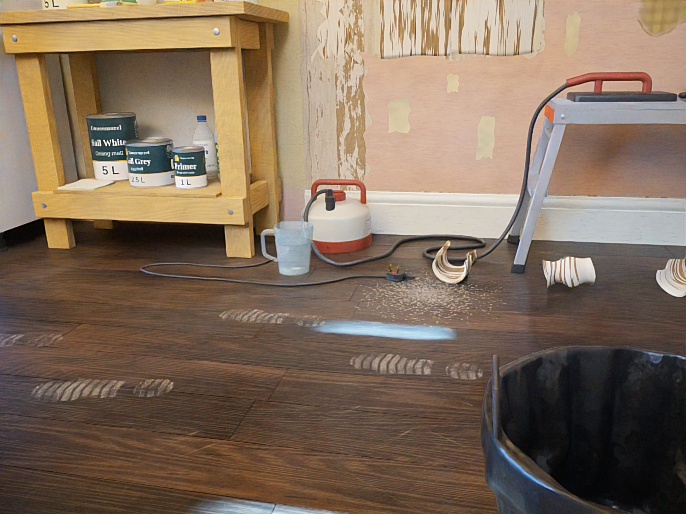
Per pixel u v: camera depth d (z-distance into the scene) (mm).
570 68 2016
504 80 2072
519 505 588
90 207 2086
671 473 808
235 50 1849
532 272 1857
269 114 2174
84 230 2456
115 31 1875
